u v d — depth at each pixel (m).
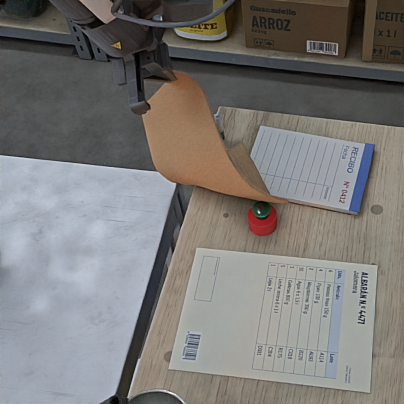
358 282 0.814
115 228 0.945
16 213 0.964
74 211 0.962
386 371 0.755
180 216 1.020
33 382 0.831
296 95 2.194
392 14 1.969
